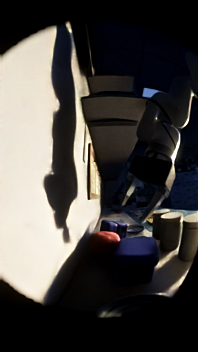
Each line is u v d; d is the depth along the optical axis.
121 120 0.319
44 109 0.083
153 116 0.174
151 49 0.357
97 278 0.082
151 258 0.070
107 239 0.163
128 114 0.288
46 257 0.056
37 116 0.074
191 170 2.066
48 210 0.091
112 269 0.109
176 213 0.174
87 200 0.313
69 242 0.123
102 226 0.282
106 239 0.163
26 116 0.057
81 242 0.184
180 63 0.364
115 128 0.365
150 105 0.173
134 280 0.061
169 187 0.160
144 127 0.192
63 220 0.123
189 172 1.960
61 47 0.054
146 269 0.068
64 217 0.128
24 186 0.060
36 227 0.063
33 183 0.073
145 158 0.194
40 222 0.071
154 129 0.180
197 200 1.656
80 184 0.243
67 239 0.119
